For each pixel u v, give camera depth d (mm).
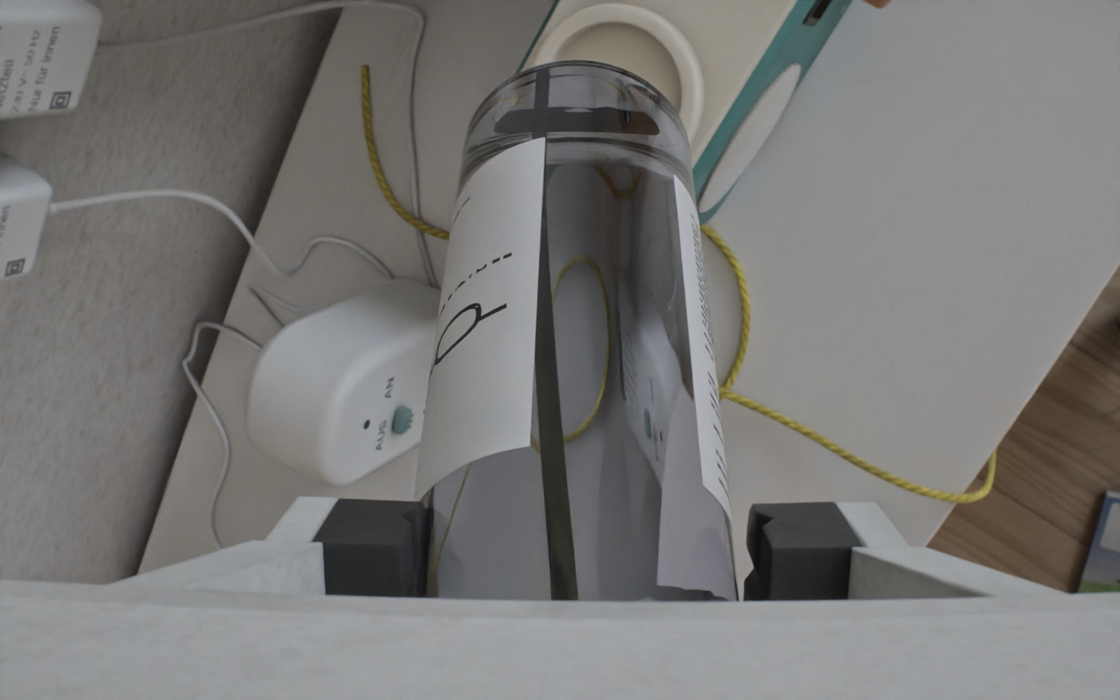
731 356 524
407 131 558
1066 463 1219
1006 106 454
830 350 506
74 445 593
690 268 157
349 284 595
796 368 514
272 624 72
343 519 118
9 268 401
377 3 517
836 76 478
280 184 598
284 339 479
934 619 73
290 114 608
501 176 164
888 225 484
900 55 465
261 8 529
